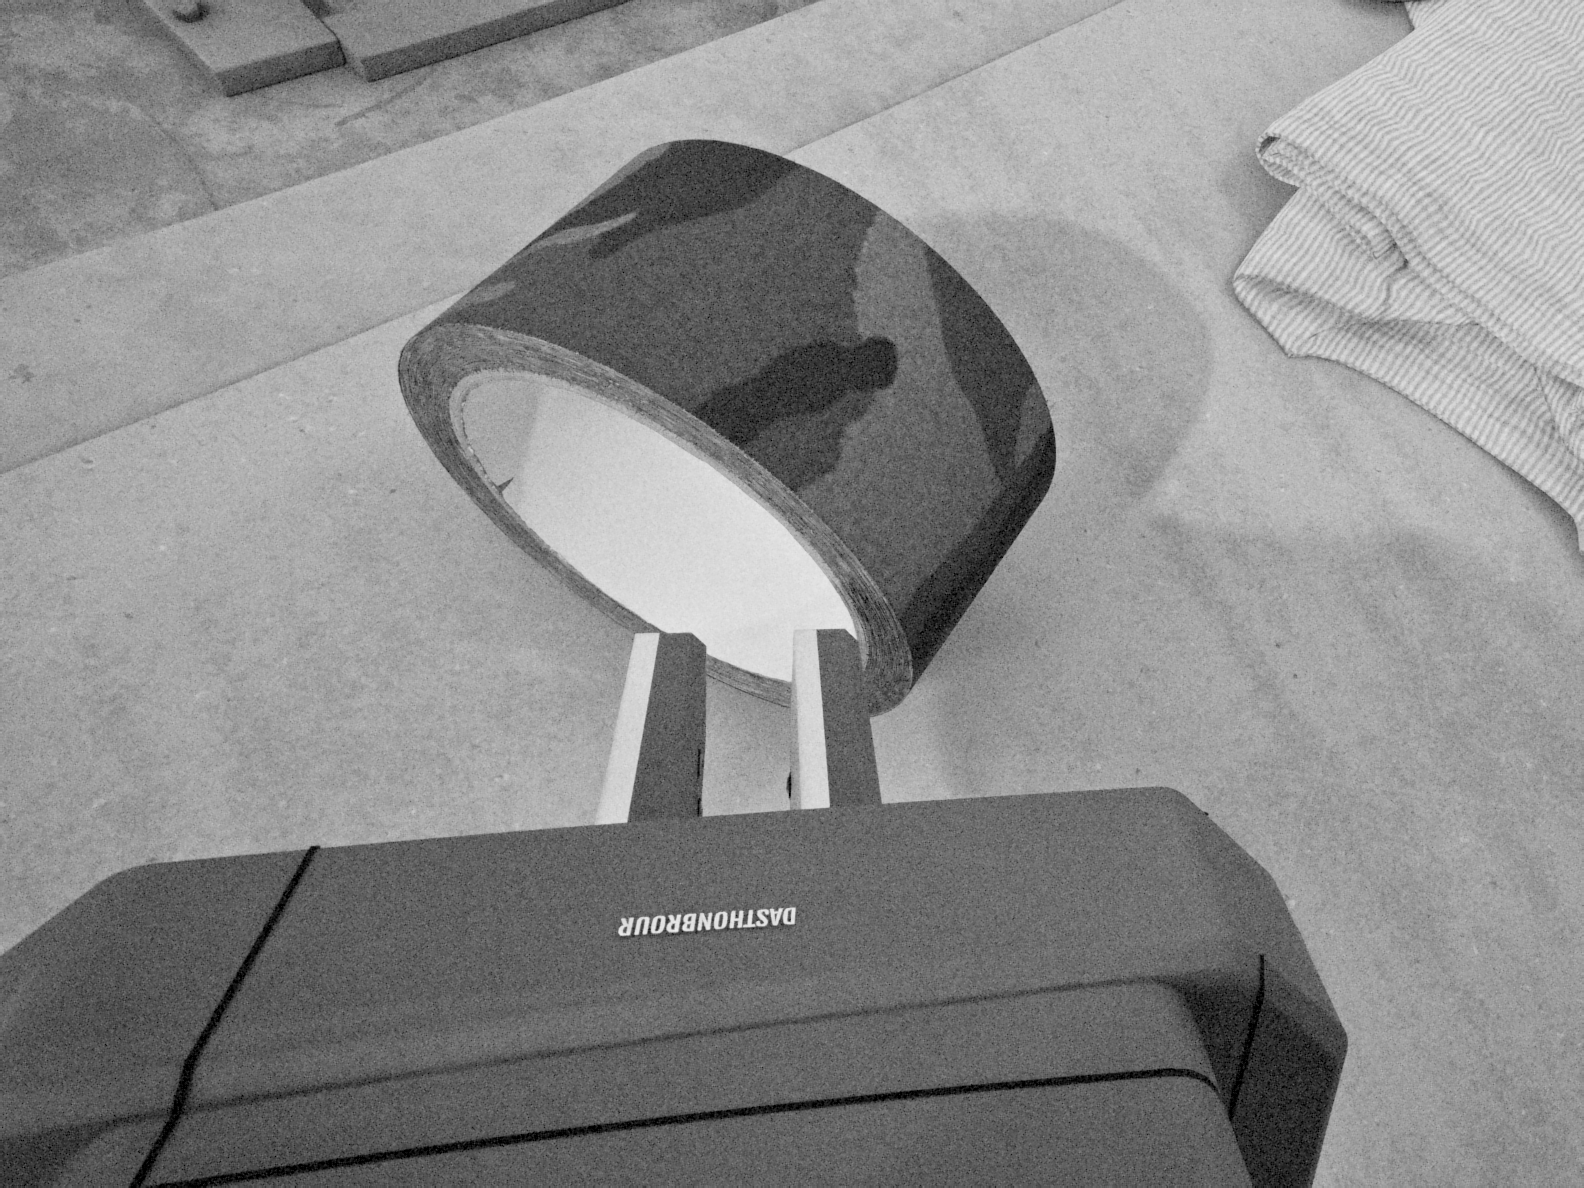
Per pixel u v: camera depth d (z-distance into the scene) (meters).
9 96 1.310
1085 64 0.424
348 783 0.265
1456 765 0.333
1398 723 0.334
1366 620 0.347
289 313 0.329
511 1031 0.107
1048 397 0.355
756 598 0.291
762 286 0.221
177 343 0.319
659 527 0.291
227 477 0.288
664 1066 0.107
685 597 0.288
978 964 0.117
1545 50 0.451
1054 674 0.315
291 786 0.262
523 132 0.374
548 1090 0.104
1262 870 0.151
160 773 0.258
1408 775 0.327
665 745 0.159
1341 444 0.375
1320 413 0.379
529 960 0.112
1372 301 0.391
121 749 0.259
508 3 1.482
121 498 0.281
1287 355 0.386
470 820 0.267
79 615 0.268
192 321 0.322
